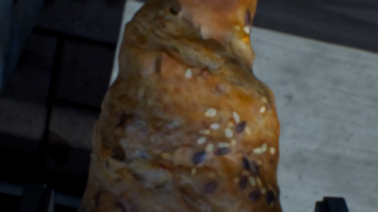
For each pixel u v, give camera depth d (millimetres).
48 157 1448
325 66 403
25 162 1456
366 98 409
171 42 230
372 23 441
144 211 226
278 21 407
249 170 231
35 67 1376
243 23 237
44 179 1431
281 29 400
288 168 428
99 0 1320
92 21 1336
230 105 229
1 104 1408
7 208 1349
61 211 1369
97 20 1334
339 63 402
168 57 227
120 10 1325
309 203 437
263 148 233
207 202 225
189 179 225
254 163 232
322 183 431
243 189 229
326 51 400
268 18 408
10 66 1071
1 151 1450
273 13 425
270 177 236
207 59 230
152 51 230
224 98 228
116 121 234
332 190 433
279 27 402
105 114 240
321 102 411
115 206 229
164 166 227
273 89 410
